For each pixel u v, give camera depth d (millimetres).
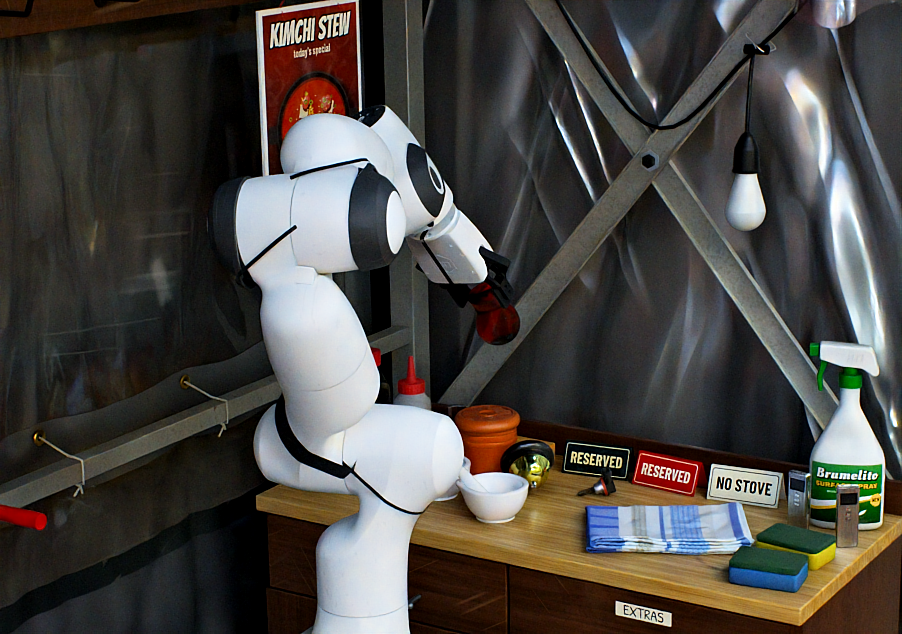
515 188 5289
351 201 2068
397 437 2260
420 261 2692
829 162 3244
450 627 2848
